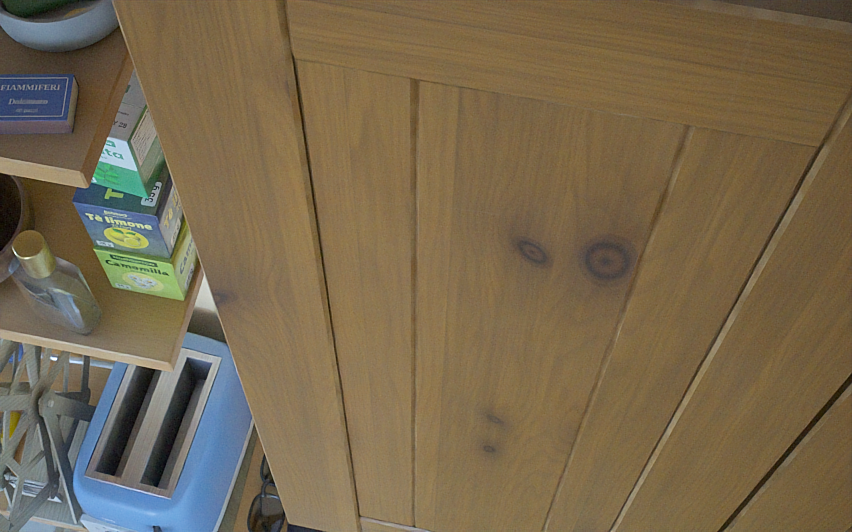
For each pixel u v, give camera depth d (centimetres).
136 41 43.2
